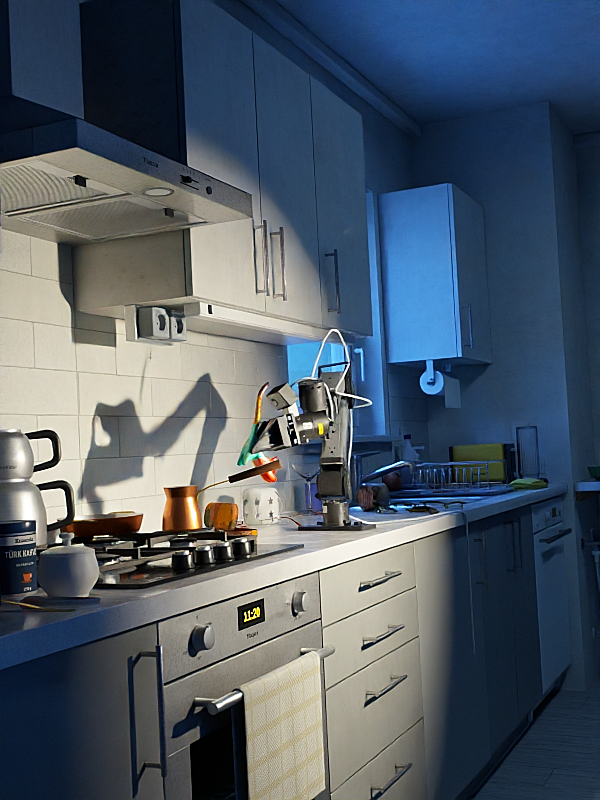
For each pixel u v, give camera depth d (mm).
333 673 2101
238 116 2464
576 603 4389
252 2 3245
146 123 2275
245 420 3074
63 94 2055
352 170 3137
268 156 2602
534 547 3881
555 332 4453
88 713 1364
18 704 1242
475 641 3052
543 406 4468
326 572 2103
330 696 2080
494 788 3204
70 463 2299
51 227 2164
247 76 2523
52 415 2254
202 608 1648
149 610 1458
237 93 2468
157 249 2255
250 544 2094
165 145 2252
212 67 2361
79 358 2354
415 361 4241
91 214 2075
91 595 1503
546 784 3217
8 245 2158
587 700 4215
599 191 5021
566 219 4711
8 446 1809
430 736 2633
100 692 1391
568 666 4397
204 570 1709
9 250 2160
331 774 2060
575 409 4598
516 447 4515
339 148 3051
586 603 4526
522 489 4007
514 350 4528
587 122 4836
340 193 3034
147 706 1490
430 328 4175
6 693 1225
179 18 2245
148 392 2605
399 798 2399
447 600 2835
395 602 2462
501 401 4548
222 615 1704
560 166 4658
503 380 4546
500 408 4549
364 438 3814
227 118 2412
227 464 2955
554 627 4113
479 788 3210
